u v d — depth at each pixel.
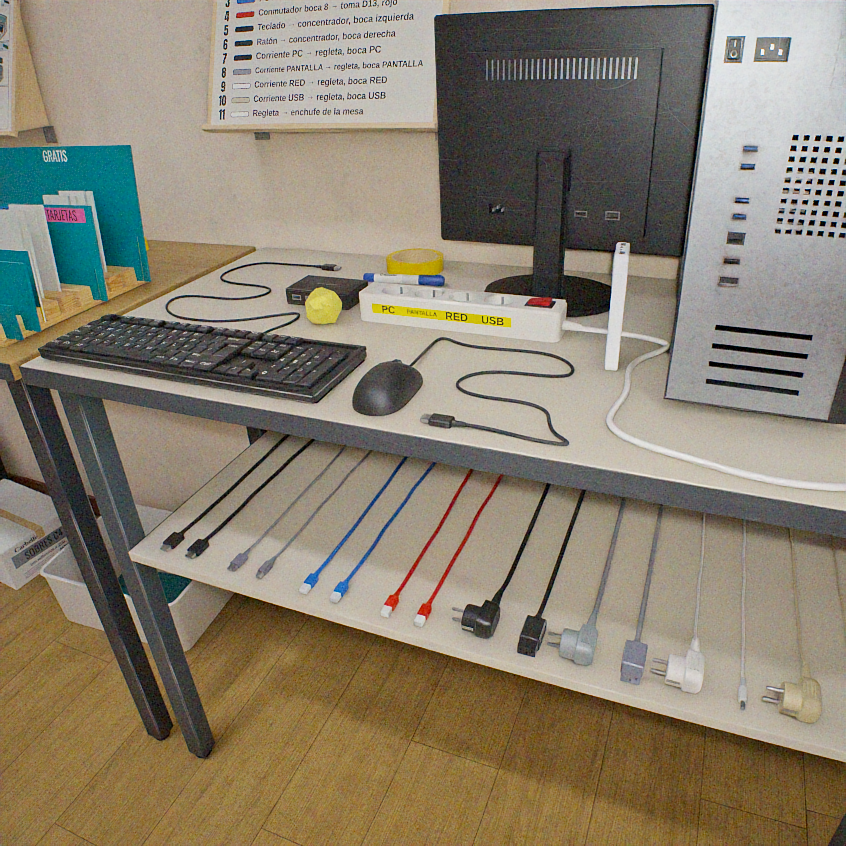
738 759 1.304
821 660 0.822
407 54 1.016
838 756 0.719
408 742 1.375
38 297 1.004
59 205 1.052
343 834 1.212
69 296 1.055
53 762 1.351
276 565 1.023
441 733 1.391
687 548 1.017
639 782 1.275
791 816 1.197
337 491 1.185
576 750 1.342
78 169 1.140
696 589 0.942
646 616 0.903
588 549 1.026
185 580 1.812
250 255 1.329
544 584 0.965
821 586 0.933
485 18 0.900
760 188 0.591
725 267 0.635
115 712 1.458
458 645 0.874
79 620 1.679
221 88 1.143
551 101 0.896
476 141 0.959
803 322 0.631
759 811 1.209
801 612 0.893
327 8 1.051
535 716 1.416
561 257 0.971
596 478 0.641
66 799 1.280
